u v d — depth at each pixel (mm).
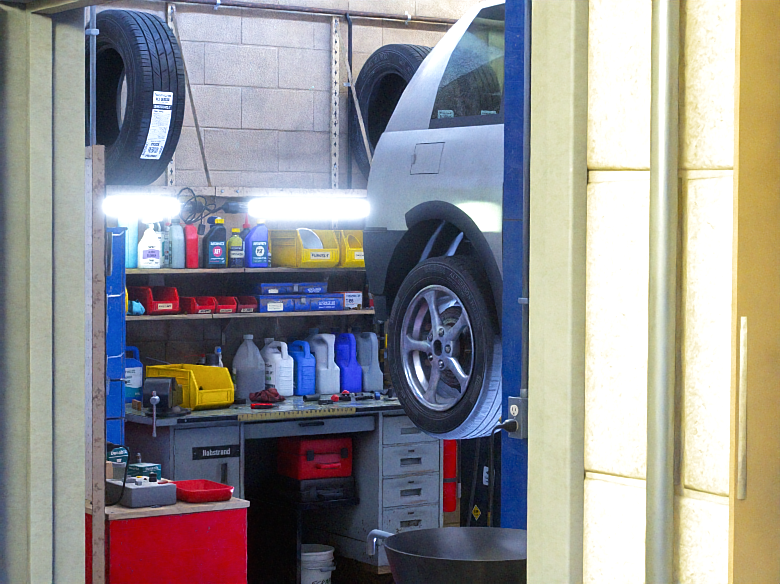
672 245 1146
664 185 1143
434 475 8655
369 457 8536
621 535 1215
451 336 6294
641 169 1196
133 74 7725
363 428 8451
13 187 2146
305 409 8189
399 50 8771
